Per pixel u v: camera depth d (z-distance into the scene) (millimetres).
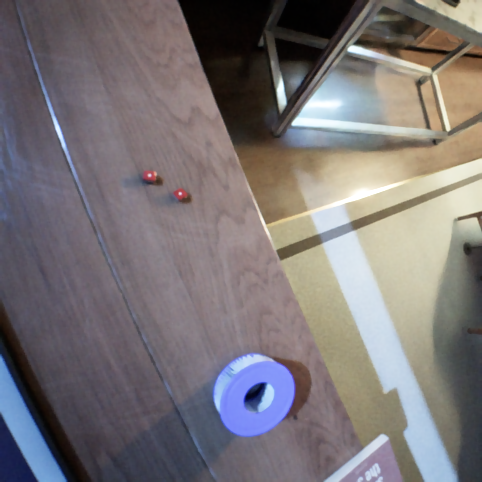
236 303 517
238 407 424
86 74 438
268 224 1231
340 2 1395
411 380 1526
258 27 1364
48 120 401
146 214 459
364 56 1588
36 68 400
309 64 1504
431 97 2081
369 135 1664
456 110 2241
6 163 366
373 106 1724
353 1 1336
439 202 1921
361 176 1576
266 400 476
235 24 1296
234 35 1284
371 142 1663
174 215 484
